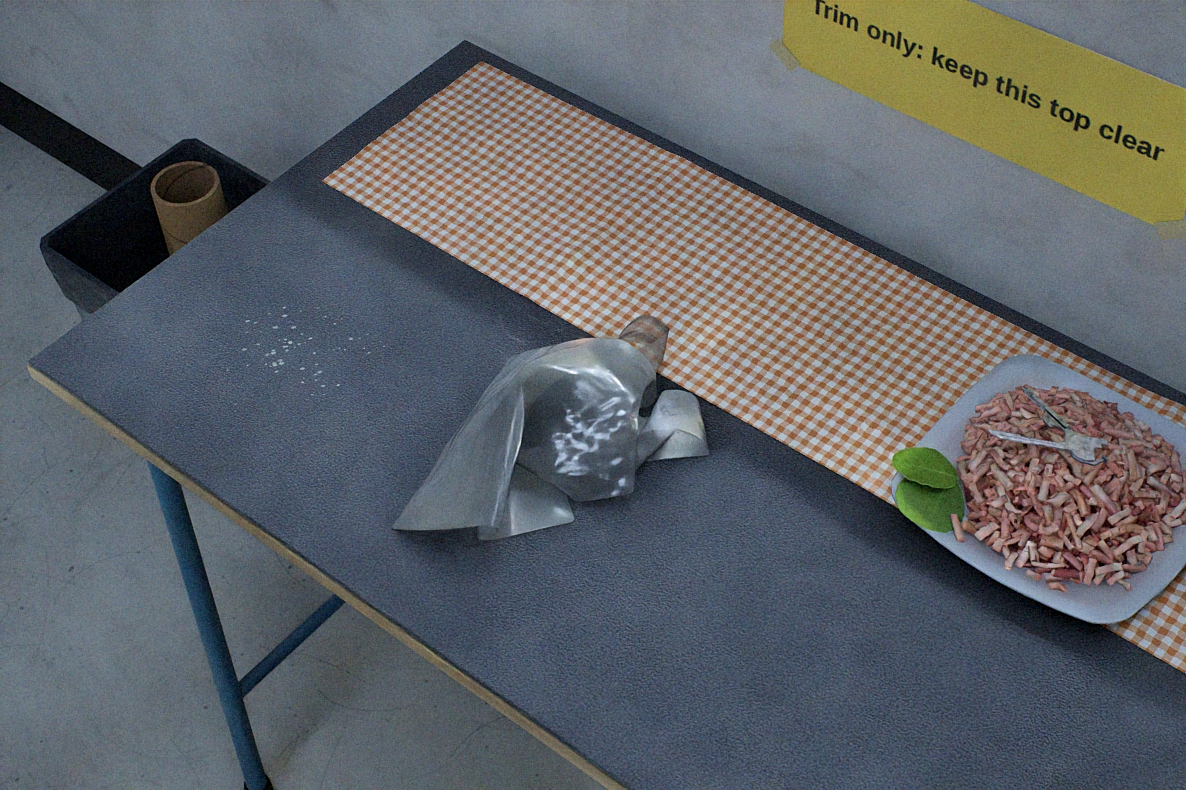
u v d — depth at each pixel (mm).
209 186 2273
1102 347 1672
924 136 1656
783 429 1553
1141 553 1421
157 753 2231
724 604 1432
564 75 1961
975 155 1628
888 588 1436
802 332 1631
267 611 2371
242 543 2449
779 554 1463
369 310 1674
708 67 1796
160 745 2239
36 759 2232
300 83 2350
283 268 1717
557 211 1754
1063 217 1603
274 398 1603
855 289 1665
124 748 2238
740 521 1488
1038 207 1616
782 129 1780
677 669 1392
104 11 2594
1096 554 1409
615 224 1736
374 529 1498
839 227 1725
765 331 1632
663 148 1814
